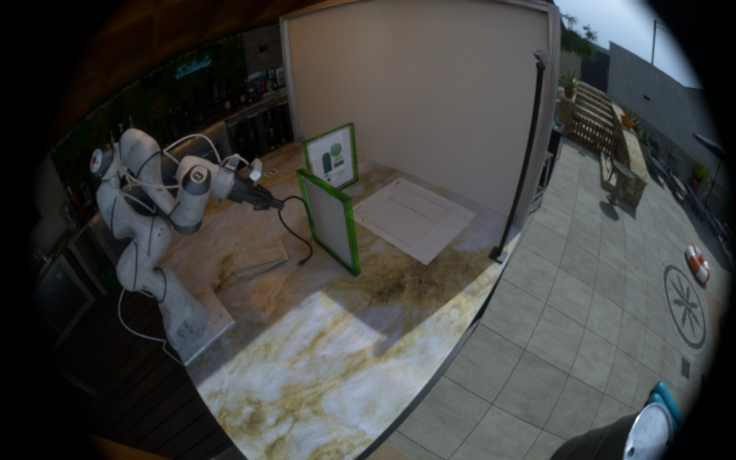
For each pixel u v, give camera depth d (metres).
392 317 0.793
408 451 1.115
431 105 1.026
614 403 0.965
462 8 0.638
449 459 1.046
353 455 0.489
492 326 1.679
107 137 1.573
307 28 1.106
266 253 0.966
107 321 1.491
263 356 0.693
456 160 1.115
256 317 0.791
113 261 1.811
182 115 2.554
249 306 0.820
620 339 1.347
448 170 1.174
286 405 0.587
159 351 1.440
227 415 0.532
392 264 0.940
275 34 2.920
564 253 2.098
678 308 1.262
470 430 1.172
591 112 4.516
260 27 2.637
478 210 1.134
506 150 0.927
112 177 0.422
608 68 4.678
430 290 0.857
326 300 0.842
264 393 0.606
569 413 1.074
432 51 0.852
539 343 1.527
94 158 0.317
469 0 0.594
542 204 2.625
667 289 1.504
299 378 0.651
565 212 2.525
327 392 0.624
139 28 0.814
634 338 1.294
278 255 0.956
